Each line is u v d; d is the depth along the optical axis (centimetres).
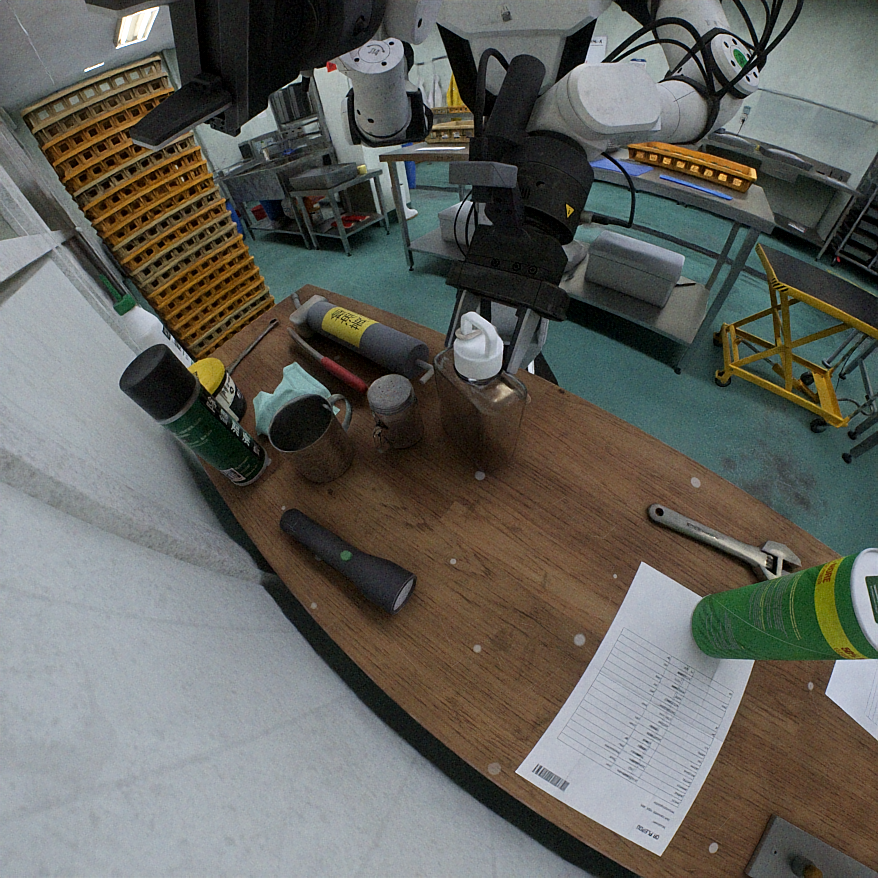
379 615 28.9
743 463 105.8
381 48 21.1
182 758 9.1
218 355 58.2
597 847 13.9
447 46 31.2
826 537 79.5
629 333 157.0
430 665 25.7
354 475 38.2
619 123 17.4
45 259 44.9
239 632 23.9
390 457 39.0
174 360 25.8
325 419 39.7
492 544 31.5
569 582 28.1
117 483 21.2
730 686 19.0
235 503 38.1
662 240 221.4
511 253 24.5
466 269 26.9
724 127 210.1
